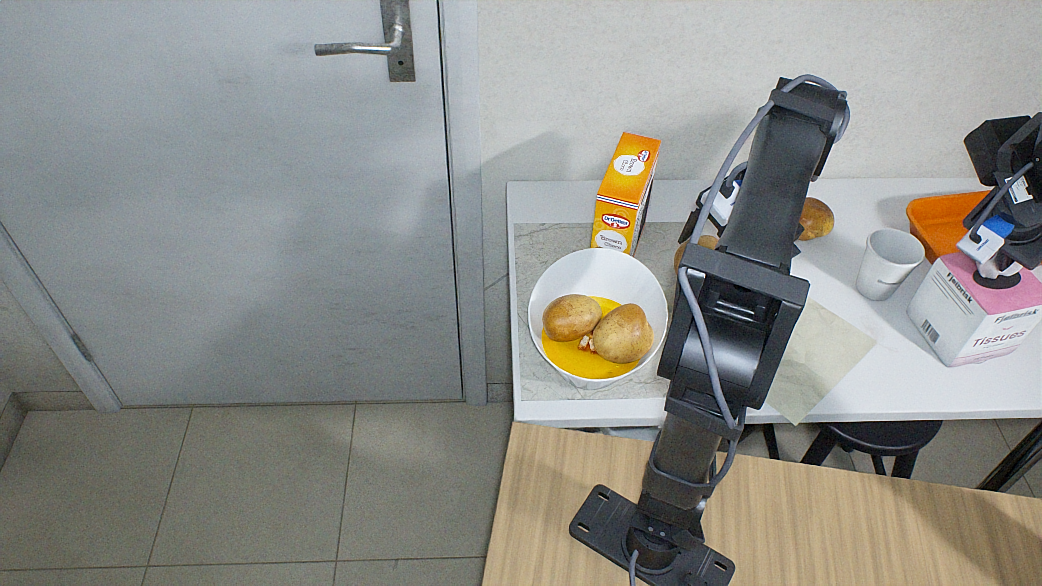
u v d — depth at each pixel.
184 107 1.257
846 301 1.210
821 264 1.262
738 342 0.604
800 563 0.905
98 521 1.705
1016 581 0.897
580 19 1.165
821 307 1.200
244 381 1.837
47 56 1.179
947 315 1.105
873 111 1.313
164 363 1.772
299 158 1.344
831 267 1.258
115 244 1.483
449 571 1.649
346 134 1.310
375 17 1.152
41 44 1.164
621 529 0.917
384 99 1.260
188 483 1.770
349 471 1.799
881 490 0.970
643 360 1.048
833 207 1.355
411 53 1.193
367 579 1.633
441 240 1.508
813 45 1.213
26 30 1.146
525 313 1.176
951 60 1.243
